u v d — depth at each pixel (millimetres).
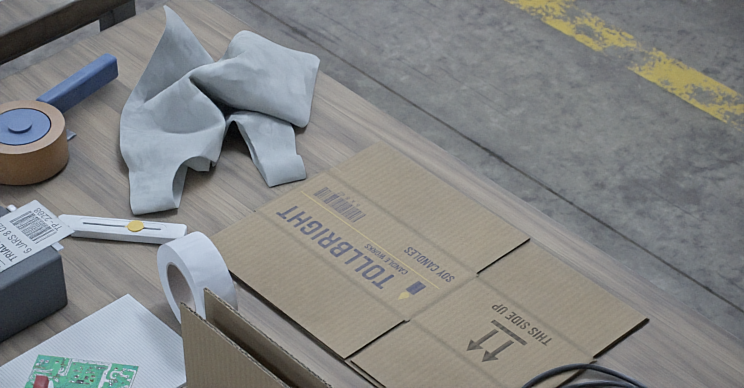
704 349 1922
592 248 2051
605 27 3828
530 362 1896
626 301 1981
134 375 1852
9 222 1968
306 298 1973
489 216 2084
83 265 2026
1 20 2344
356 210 2092
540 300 1971
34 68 2328
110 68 2267
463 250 2037
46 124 2144
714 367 1901
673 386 1879
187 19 2418
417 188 2124
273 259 2024
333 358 1910
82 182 2143
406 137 2214
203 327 1692
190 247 1885
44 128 2138
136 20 2416
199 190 2132
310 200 2106
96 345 1918
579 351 1909
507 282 1994
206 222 2086
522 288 1987
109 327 1940
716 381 1885
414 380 1875
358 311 1957
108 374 1854
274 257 2027
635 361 1908
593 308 1962
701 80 3677
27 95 2281
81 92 2238
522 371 1885
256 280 1996
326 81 2306
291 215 2084
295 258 2025
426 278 1999
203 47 2366
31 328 1945
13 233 1953
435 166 2169
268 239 2051
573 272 2008
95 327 1940
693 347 1925
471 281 1996
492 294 1979
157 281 2005
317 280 1996
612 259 2036
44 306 1947
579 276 2002
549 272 2008
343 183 2132
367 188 2124
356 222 2075
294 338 1934
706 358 1911
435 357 1901
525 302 1969
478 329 1935
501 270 2010
